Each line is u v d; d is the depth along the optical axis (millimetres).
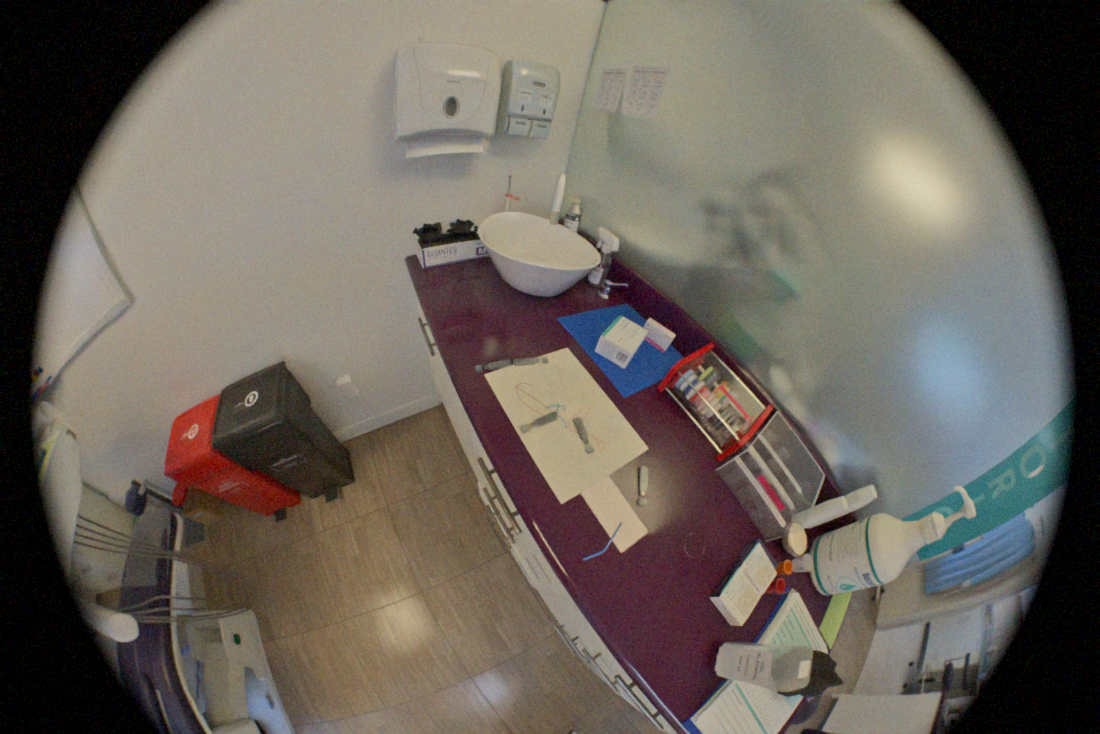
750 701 198
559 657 849
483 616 918
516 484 422
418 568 984
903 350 241
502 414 496
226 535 696
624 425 531
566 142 734
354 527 1008
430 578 970
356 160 463
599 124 611
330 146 387
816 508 394
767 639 272
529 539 575
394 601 862
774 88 217
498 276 782
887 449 297
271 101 187
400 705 561
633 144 567
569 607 529
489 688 711
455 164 637
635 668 265
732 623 302
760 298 491
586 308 755
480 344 593
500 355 583
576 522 400
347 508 1050
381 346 1013
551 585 602
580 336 671
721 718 185
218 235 319
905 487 255
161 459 429
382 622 787
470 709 628
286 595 687
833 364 386
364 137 425
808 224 331
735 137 354
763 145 318
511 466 439
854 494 338
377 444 1291
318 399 975
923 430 219
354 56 225
